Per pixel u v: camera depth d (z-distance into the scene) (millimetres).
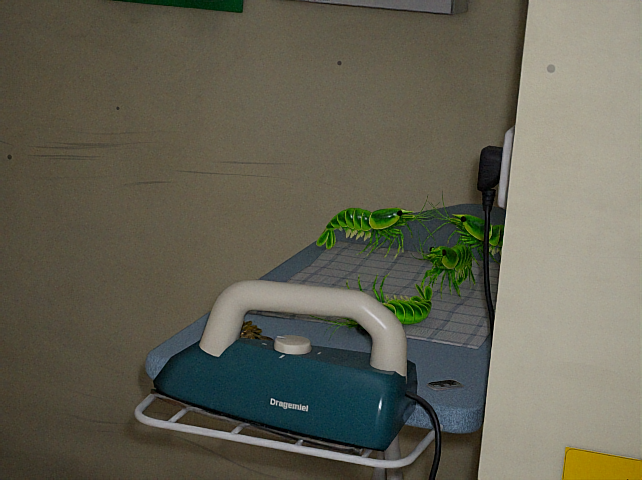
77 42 2687
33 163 2767
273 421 1325
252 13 2573
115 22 2656
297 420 1314
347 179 2583
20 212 2798
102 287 2778
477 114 2487
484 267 1452
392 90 2524
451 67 2484
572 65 1142
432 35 2483
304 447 1302
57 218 2776
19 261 2821
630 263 1160
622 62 1129
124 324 2780
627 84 1132
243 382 1339
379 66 2522
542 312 1190
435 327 1666
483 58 2464
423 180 2541
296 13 2548
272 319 1650
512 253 1187
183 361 1380
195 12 2605
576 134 1152
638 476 1192
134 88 2672
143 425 2813
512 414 1216
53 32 2698
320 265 1927
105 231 2751
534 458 1218
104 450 2851
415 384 1368
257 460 2753
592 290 1174
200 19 2605
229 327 1353
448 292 1836
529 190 1172
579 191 1160
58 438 2877
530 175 1170
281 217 2636
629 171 1145
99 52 2678
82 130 2722
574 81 1144
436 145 2520
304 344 1340
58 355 2838
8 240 2819
